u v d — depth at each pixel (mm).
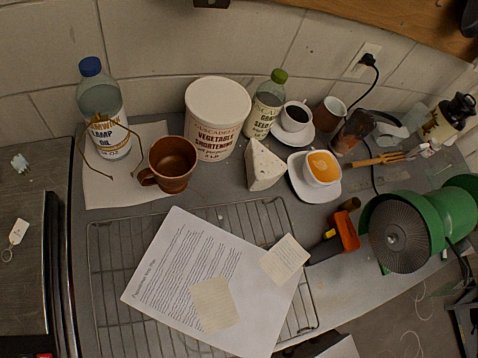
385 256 436
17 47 335
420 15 434
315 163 566
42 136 568
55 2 296
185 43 455
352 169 666
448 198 413
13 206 423
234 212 538
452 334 1385
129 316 380
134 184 517
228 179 570
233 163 592
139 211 495
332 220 550
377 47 543
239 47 494
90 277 393
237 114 469
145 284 410
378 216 451
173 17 395
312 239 546
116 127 436
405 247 388
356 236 523
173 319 393
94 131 422
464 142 1471
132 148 554
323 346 1107
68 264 459
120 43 413
